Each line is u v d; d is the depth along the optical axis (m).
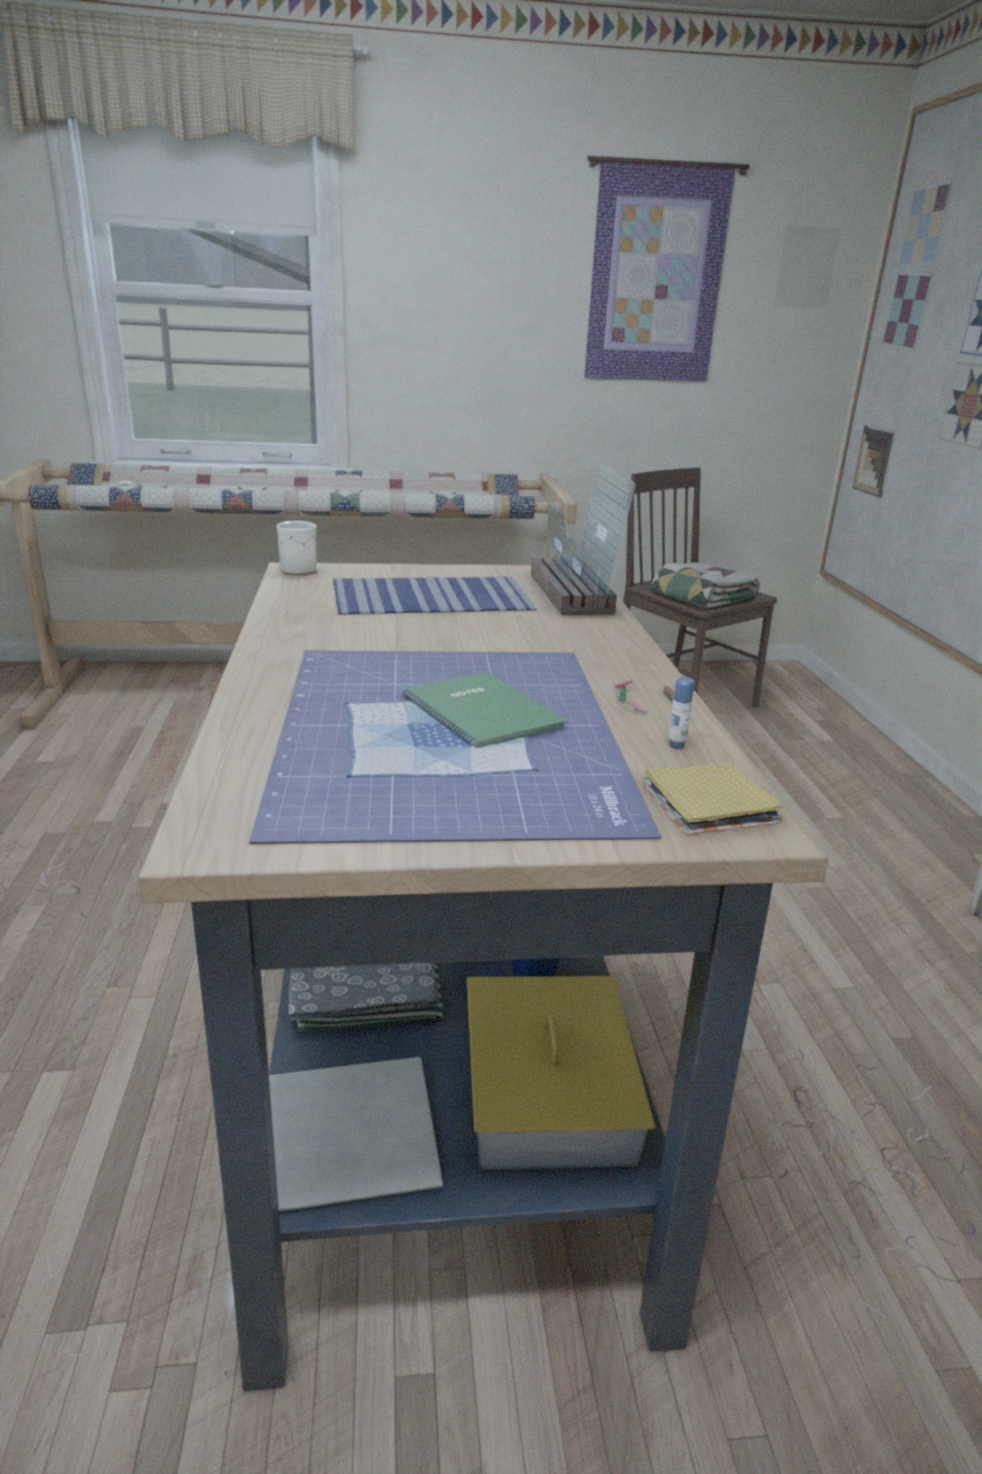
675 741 1.260
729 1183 1.703
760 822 1.086
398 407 3.652
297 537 1.948
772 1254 1.581
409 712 1.335
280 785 1.122
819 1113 1.860
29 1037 1.967
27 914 2.344
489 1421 1.333
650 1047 2.003
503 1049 1.518
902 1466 1.310
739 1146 1.778
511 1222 1.361
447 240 3.430
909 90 3.404
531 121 3.307
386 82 3.214
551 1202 1.376
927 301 3.261
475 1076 1.463
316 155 3.326
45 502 3.035
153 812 2.820
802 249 3.580
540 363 3.643
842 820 2.942
